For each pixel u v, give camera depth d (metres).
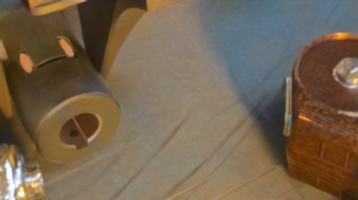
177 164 0.398
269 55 0.443
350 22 0.458
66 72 0.380
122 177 0.393
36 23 0.402
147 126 0.413
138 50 0.447
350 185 0.367
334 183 0.373
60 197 0.387
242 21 0.460
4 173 0.353
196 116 0.417
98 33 0.384
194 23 0.460
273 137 0.407
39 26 0.400
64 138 0.392
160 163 0.398
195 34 0.454
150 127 0.413
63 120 0.376
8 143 0.408
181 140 0.407
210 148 0.403
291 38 0.451
